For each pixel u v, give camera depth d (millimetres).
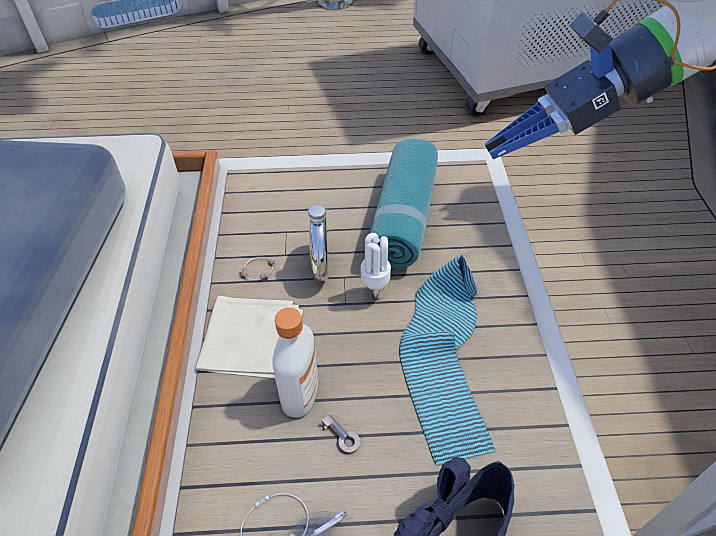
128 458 709
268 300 863
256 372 784
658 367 1479
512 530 652
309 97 2296
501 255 925
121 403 698
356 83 2361
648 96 837
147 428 734
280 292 878
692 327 1559
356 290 880
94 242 735
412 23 2694
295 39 2601
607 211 1857
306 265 914
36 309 621
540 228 1809
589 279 1671
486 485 653
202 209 949
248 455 710
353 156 1102
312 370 707
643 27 811
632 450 1335
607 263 1711
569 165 2010
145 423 739
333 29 2660
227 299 862
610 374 1466
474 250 933
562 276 1679
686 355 1502
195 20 2719
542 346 812
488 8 1855
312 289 881
